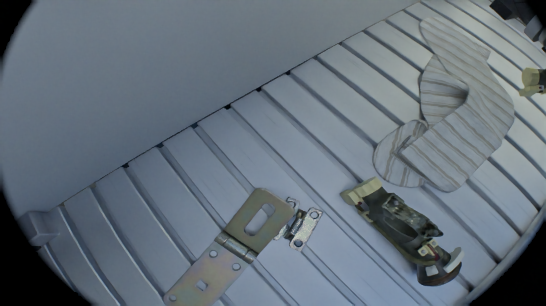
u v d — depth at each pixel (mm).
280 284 227
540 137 293
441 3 399
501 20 387
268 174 276
